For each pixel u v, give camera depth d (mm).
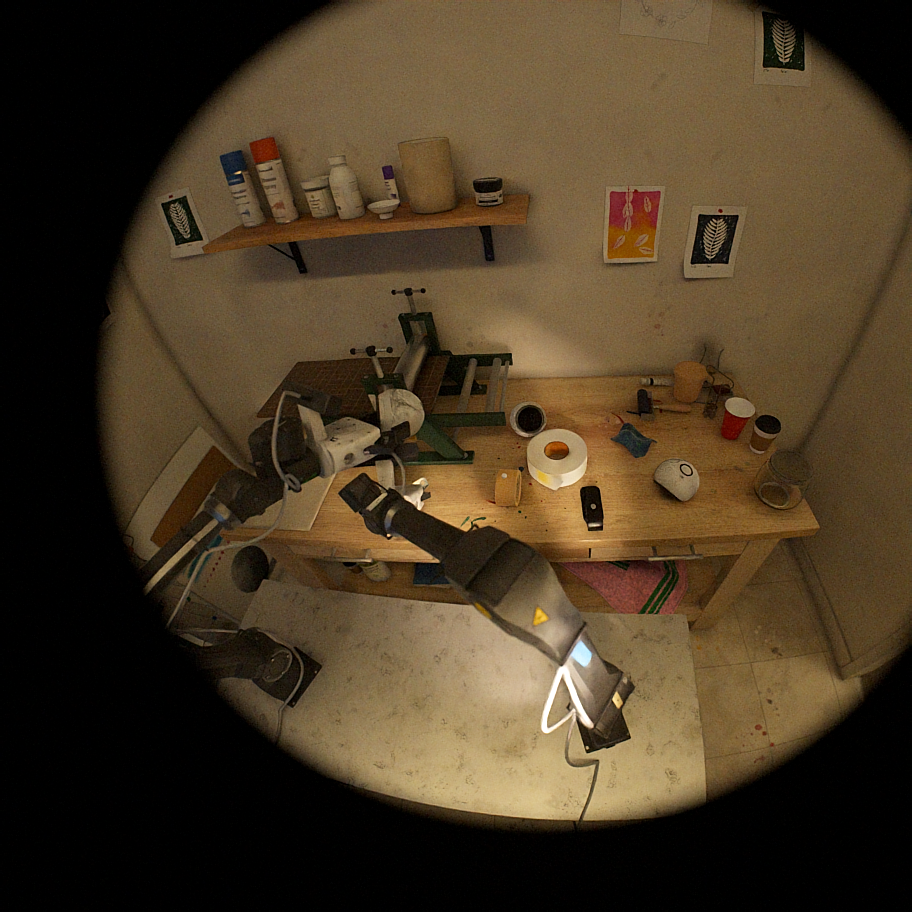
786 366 1317
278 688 578
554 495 971
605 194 969
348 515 943
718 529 876
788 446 1588
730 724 1149
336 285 1128
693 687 623
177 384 1313
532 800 501
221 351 1277
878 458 1152
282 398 520
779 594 1488
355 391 1066
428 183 812
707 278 1114
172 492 1240
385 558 1026
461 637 710
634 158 912
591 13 716
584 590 1374
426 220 821
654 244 1051
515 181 950
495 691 636
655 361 1307
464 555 447
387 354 1291
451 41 751
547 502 956
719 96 815
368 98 819
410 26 726
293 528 907
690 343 1260
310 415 578
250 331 1226
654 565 1417
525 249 1063
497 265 1093
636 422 1160
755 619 1422
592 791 505
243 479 496
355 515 943
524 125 867
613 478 1004
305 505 960
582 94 824
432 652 689
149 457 1168
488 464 1057
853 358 1265
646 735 571
